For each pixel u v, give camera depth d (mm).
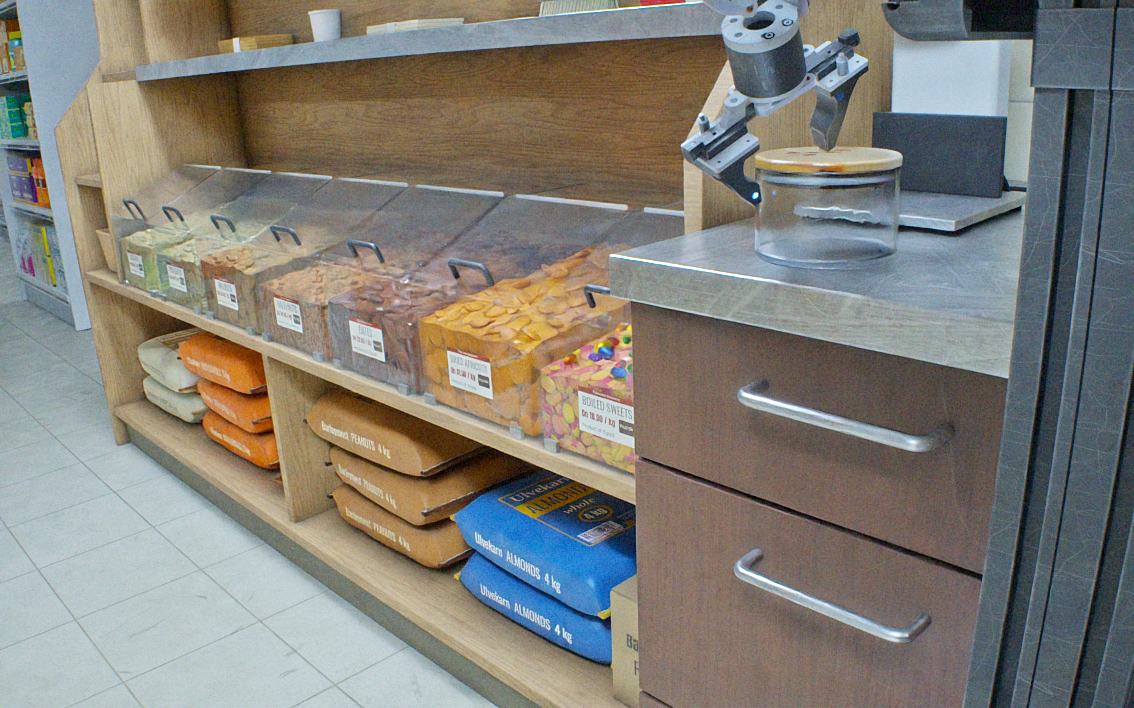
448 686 1677
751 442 798
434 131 1980
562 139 1706
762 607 837
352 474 1891
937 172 974
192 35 2474
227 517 2365
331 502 2092
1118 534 320
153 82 2430
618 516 1546
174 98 2479
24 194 4554
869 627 705
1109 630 322
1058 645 336
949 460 664
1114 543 322
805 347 732
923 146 978
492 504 1625
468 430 1396
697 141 701
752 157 1000
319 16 2031
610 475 1192
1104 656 325
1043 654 341
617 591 1353
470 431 1393
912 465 688
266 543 2225
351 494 1958
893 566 722
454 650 1672
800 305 707
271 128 2509
